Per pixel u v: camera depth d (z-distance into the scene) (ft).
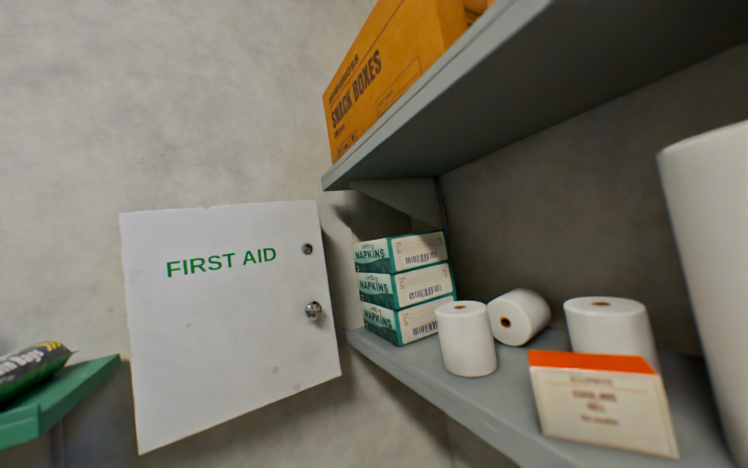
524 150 1.570
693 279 0.621
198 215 1.498
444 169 1.978
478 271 1.961
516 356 1.235
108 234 1.617
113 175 1.667
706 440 0.674
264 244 1.629
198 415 1.373
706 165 0.548
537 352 0.852
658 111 1.077
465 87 0.863
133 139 1.737
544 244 1.526
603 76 0.938
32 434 0.885
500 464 1.968
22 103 1.532
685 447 0.665
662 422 0.646
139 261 1.355
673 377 0.925
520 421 0.836
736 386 0.560
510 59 0.751
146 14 1.871
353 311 2.234
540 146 1.489
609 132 1.219
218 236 1.527
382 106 1.367
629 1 0.605
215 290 1.483
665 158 0.633
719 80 0.939
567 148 1.374
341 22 2.595
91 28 1.722
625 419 0.678
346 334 1.932
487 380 1.083
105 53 1.736
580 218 1.356
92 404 1.486
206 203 1.870
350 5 2.673
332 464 1.992
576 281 1.401
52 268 1.492
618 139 1.194
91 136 1.646
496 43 0.691
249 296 1.553
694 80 0.988
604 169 1.249
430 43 1.042
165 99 1.849
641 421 0.664
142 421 1.276
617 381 0.685
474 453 2.192
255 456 1.787
